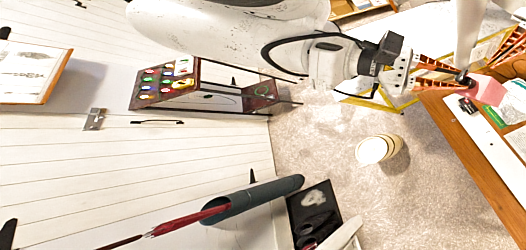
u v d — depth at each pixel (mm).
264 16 164
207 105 1110
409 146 1292
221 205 779
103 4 982
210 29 145
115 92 820
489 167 491
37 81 635
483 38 761
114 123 764
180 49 150
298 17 181
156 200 734
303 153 1283
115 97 810
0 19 686
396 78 232
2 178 528
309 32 182
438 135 1328
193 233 762
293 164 1247
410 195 1140
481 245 1012
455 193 1141
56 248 531
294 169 1231
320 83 161
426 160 1243
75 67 767
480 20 414
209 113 1092
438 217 1080
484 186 468
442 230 1049
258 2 128
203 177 896
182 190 811
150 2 136
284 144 1318
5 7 712
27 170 563
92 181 643
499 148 499
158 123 878
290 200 1139
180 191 804
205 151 965
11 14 713
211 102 1140
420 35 764
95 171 660
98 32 896
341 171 1219
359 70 218
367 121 1394
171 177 807
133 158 750
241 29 154
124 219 654
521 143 521
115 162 707
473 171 486
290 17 175
